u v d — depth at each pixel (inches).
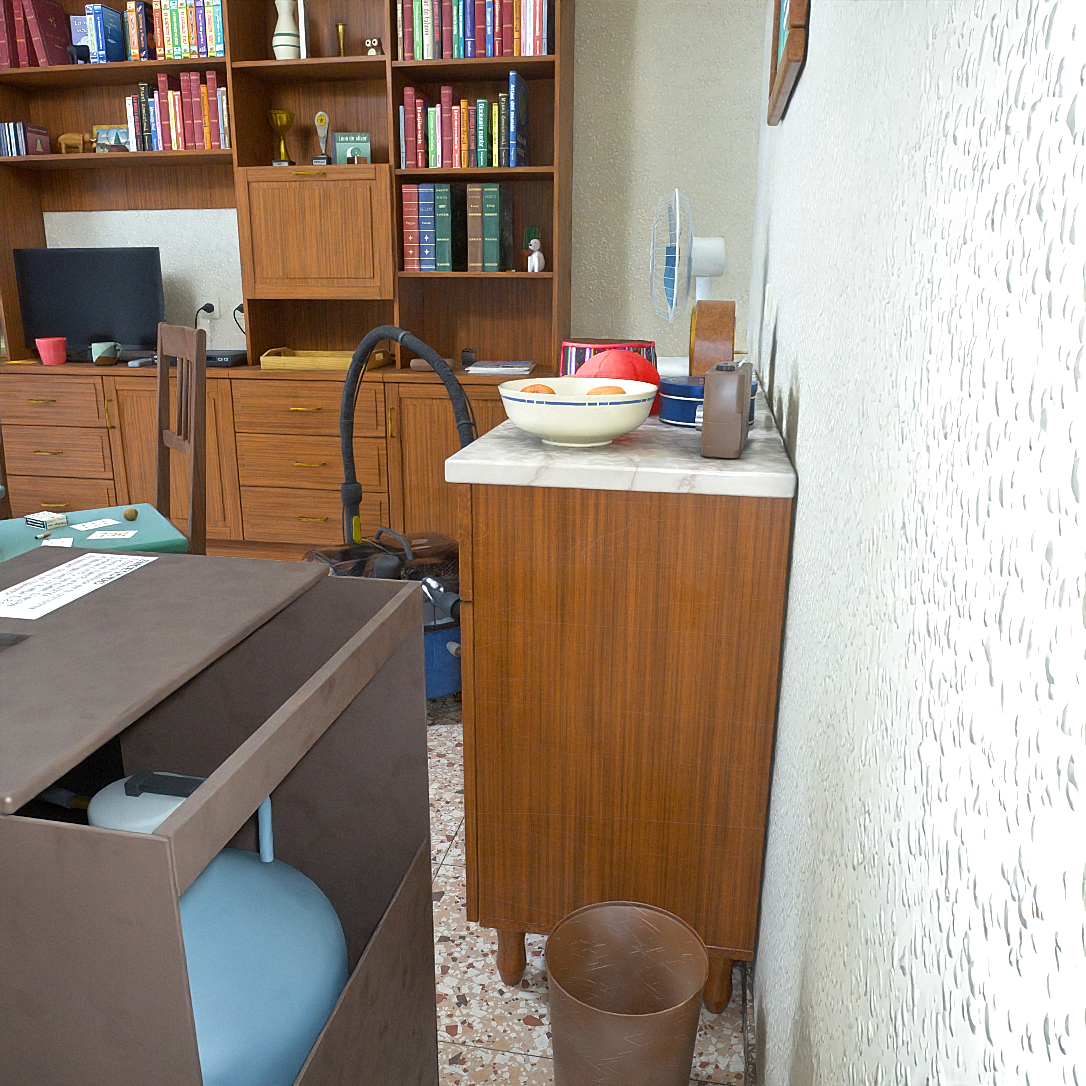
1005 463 12.76
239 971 27.39
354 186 124.40
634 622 46.43
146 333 138.63
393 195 124.28
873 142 25.84
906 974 16.57
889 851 18.69
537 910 52.16
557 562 46.33
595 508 45.22
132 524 86.45
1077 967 9.37
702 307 65.09
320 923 30.64
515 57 116.95
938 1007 14.36
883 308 22.99
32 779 19.30
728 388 44.81
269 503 133.30
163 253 144.83
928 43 19.10
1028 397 11.95
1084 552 9.89
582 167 130.04
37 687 23.58
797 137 54.61
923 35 19.64
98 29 127.52
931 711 16.04
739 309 131.32
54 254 138.49
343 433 96.32
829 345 33.77
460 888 64.02
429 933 37.14
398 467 128.34
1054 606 10.66
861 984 20.66
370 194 124.18
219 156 129.74
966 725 13.89
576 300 135.16
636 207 130.17
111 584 31.56
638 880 50.42
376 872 37.38
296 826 37.50
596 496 45.04
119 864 18.44
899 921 17.41
